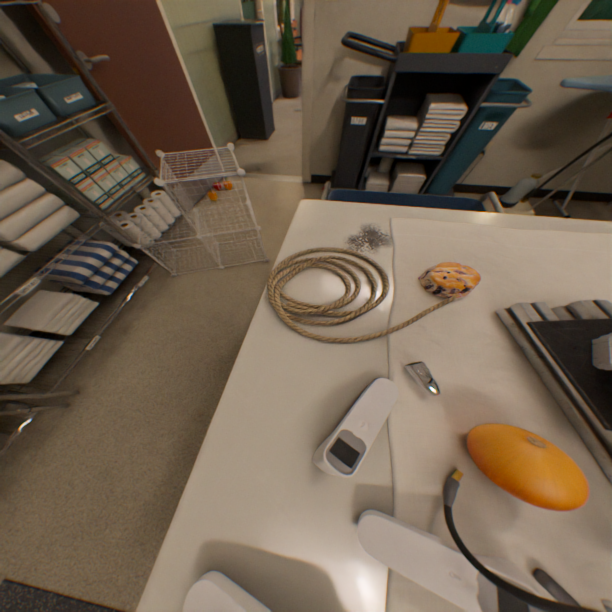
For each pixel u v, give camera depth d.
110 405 1.030
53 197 0.884
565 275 0.360
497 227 0.431
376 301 0.327
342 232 0.430
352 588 0.177
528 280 0.355
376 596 0.175
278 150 2.588
